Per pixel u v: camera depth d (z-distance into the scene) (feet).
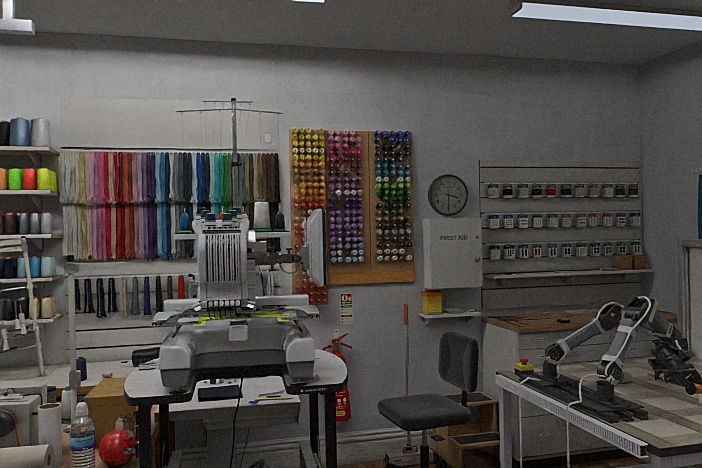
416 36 11.961
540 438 11.882
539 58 13.679
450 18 10.987
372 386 12.758
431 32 11.739
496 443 11.846
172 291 11.771
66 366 11.035
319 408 12.483
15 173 10.416
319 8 10.366
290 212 12.344
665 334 7.945
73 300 6.629
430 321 13.075
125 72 11.582
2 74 11.068
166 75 11.763
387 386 12.838
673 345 7.962
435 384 13.100
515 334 11.847
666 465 6.228
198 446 11.897
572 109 13.925
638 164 14.283
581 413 7.424
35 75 11.201
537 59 13.710
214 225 6.441
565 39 12.342
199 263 6.137
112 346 11.505
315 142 12.138
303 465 8.295
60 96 11.304
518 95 13.593
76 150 11.307
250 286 6.482
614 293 14.118
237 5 10.152
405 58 12.948
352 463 12.586
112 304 11.324
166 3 9.998
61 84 11.308
